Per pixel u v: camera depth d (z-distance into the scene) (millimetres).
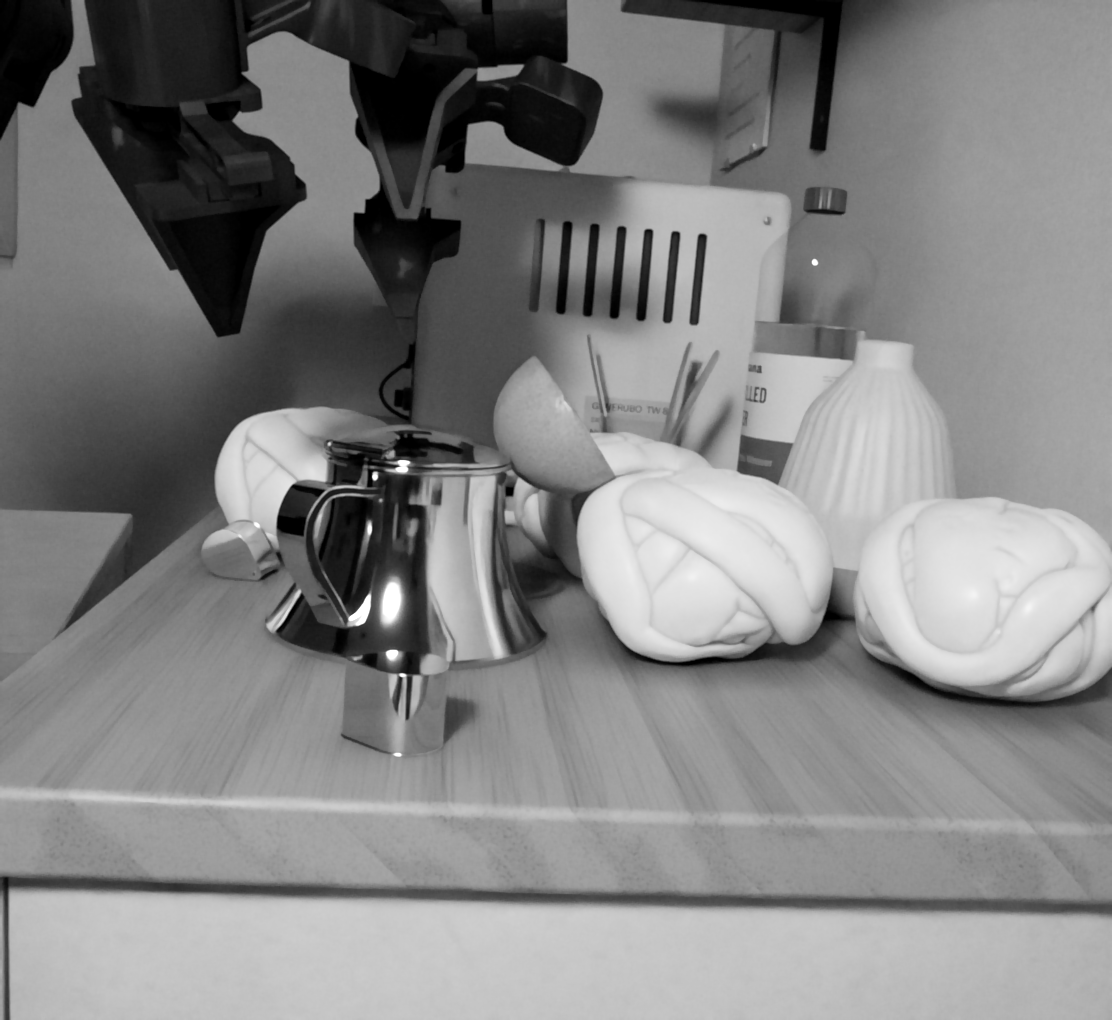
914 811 365
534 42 623
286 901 353
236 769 354
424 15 522
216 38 436
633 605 487
